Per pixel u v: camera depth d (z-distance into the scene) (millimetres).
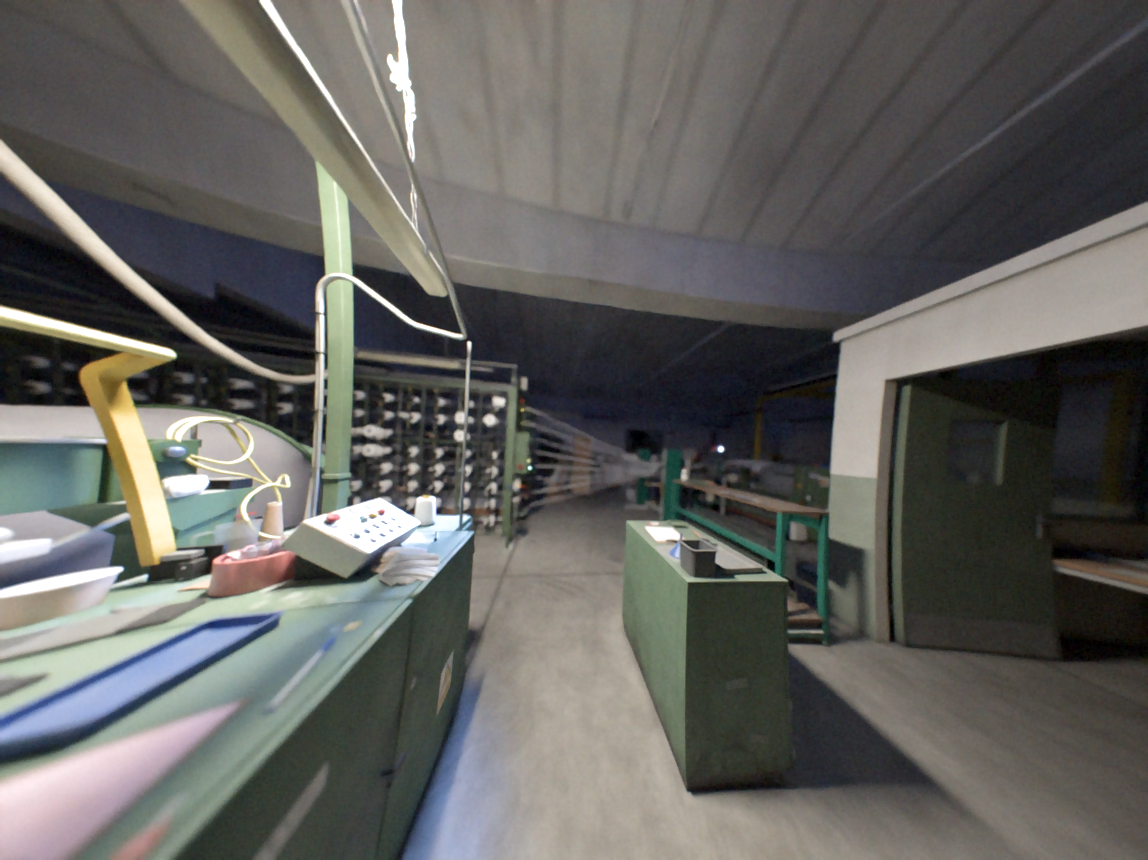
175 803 412
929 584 2122
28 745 500
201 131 2102
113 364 882
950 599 2145
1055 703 1873
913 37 2017
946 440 2130
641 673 1596
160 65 2062
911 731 1499
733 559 1358
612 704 1406
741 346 8377
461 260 2370
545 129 2127
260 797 454
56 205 1327
